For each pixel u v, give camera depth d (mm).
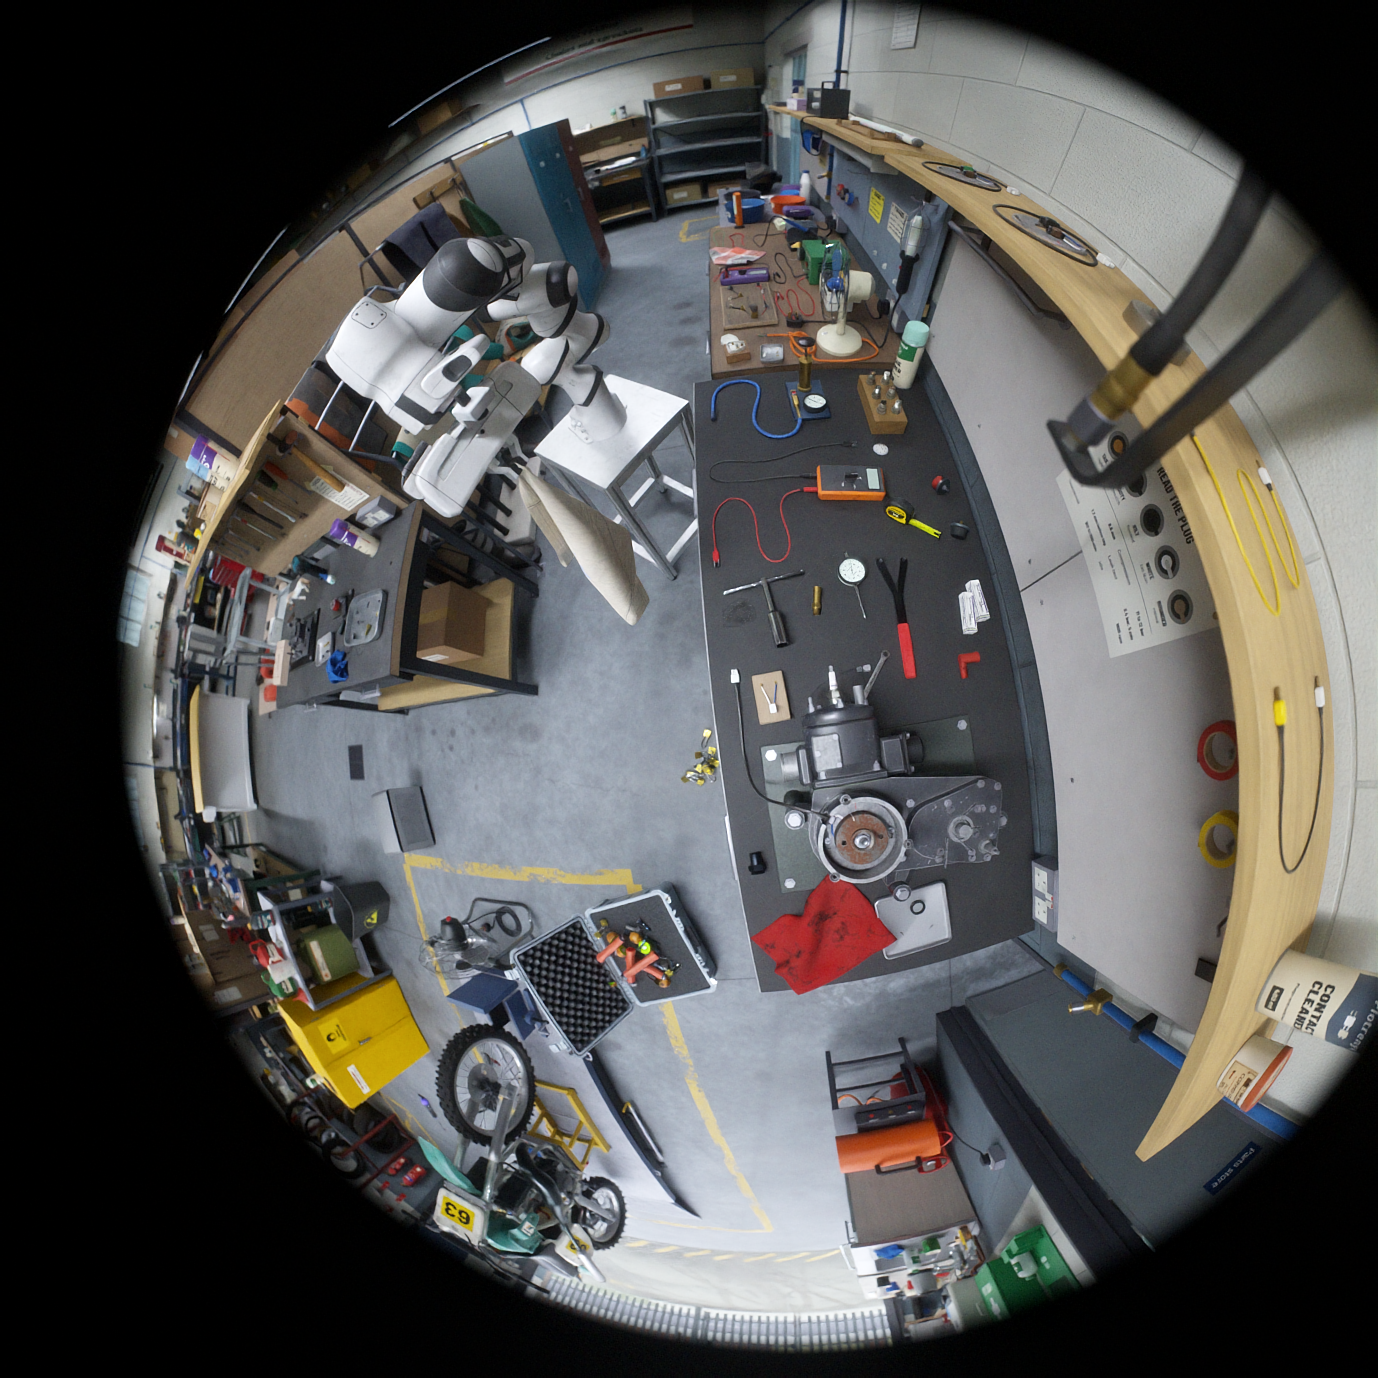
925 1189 755
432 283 151
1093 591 499
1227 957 124
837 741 563
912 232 544
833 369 927
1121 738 468
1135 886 412
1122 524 408
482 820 1557
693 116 1237
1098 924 483
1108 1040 812
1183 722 348
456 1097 559
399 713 1549
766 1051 1413
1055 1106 619
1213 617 287
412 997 1295
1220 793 281
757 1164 1219
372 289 425
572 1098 1076
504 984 1188
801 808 548
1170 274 166
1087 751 550
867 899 727
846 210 898
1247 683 148
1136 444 128
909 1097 1014
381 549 830
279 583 1737
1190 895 301
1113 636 467
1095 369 353
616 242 2385
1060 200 226
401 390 198
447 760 1595
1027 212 237
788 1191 1149
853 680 794
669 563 1619
